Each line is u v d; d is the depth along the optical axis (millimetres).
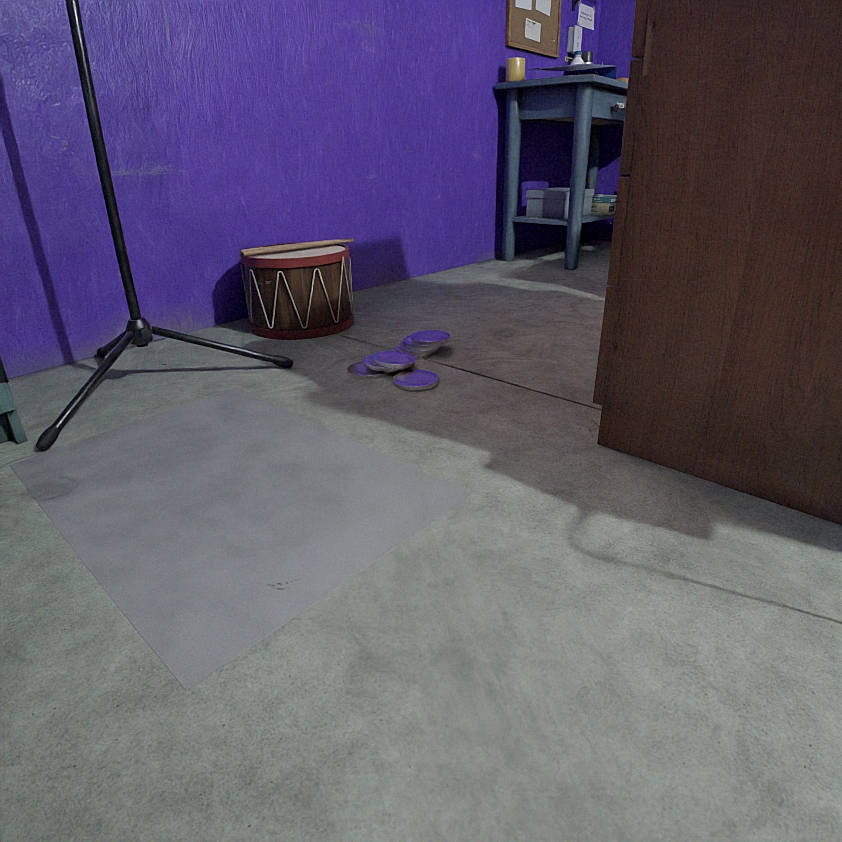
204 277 1586
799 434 720
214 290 1621
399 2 1806
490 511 771
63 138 1220
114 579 649
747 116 638
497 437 971
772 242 667
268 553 693
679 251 747
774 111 618
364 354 1386
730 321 733
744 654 536
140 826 397
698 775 428
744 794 411
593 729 470
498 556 684
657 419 853
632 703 492
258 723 480
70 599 618
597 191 3081
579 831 393
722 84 643
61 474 873
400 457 912
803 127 604
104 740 461
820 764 428
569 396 1130
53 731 467
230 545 708
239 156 1557
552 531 727
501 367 1288
